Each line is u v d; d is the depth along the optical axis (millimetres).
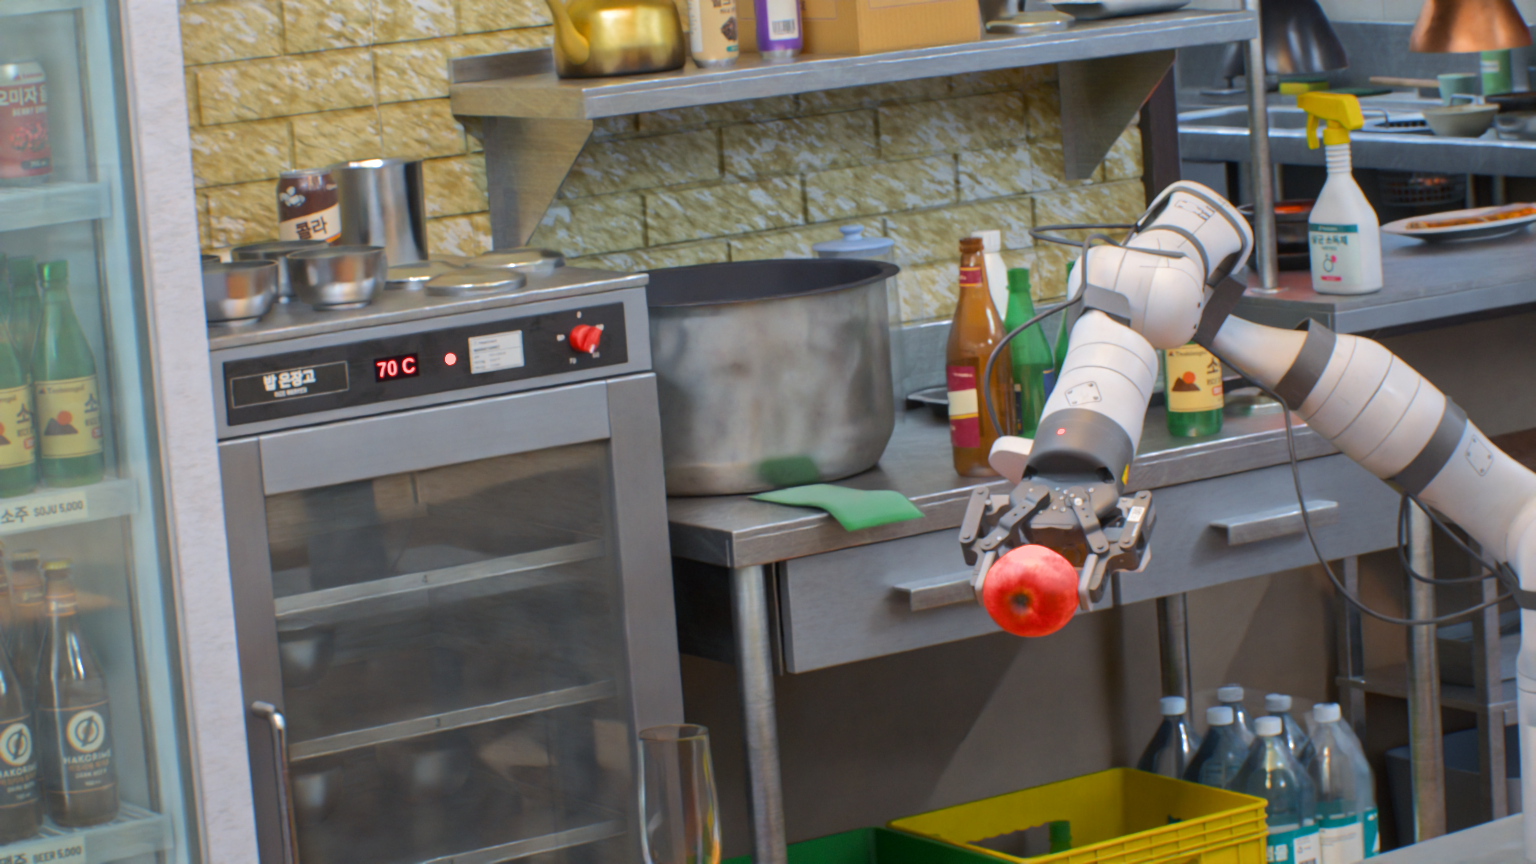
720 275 5078
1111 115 5421
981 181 5420
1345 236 5409
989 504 3245
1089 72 5445
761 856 4647
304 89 4896
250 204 4870
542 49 5046
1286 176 8738
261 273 4351
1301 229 5696
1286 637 5749
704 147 5194
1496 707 5527
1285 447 4967
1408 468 3708
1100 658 5580
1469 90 8749
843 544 4642
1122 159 5538
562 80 4900
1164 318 3366
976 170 5414
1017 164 5448
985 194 5426
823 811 5362
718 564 4596
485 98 4927
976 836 5249
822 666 4654
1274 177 8575
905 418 5257
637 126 5147
